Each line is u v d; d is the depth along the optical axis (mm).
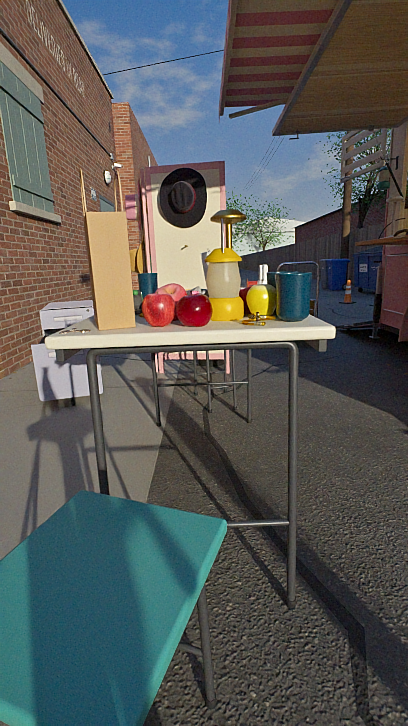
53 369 2311
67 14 4829
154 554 541
